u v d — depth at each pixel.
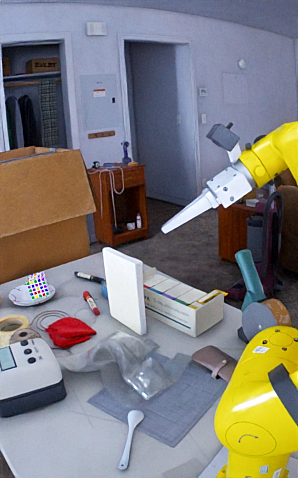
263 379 0.345
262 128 5.119
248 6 3.450
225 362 0.804
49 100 3.628
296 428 0.292
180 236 3.875
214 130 0.652
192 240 3.742
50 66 3.579
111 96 3.594
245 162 0.665
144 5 3.425
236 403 0.331
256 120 5.001
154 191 5.382
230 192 0.651
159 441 0.649
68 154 1.454
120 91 3.647
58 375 0.748
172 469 0.581
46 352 0.768
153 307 1.070
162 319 1.055
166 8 3.595
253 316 0.865
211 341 0.950
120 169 3.423
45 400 0.746
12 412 0.713
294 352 0.383
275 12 3.623
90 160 3.651
